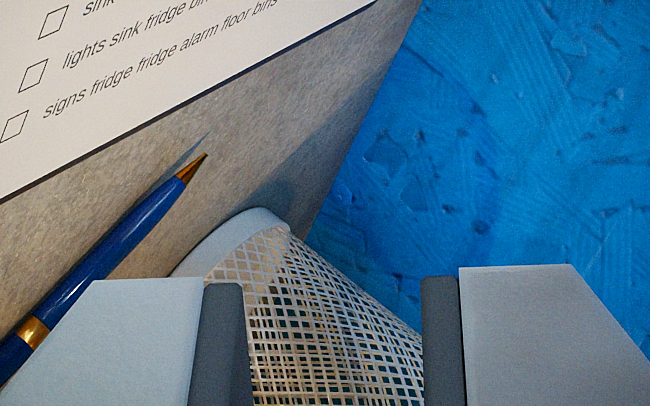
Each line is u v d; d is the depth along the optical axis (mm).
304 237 719
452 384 88
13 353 523
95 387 89
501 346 90
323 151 665
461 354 90
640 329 654
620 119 622
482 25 638
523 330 91
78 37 427
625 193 634
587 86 624
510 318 92
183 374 89
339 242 717
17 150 440
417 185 684
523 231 665
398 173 686
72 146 465
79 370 90
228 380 90
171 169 548
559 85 631
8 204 468
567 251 657
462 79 652
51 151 456
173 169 550
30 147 445
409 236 696
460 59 649
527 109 642
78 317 94
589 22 614
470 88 652
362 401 746
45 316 527
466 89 653
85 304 95
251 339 603
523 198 659
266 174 627
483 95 650
